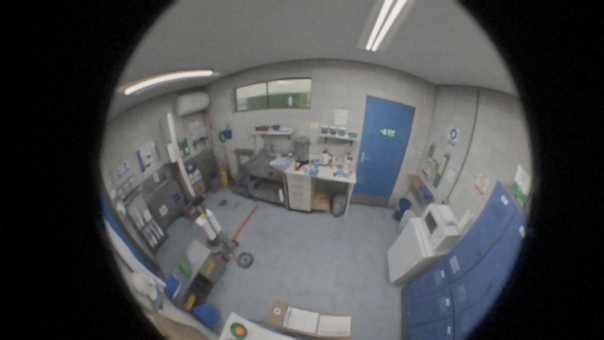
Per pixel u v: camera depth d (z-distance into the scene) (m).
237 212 2.356
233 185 2.864
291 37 0.887
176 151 1.391
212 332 0.421
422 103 1.544
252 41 0.830
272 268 1.536
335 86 1.800
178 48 0.322
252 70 1.848
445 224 0.840
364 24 0.559
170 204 1.508
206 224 1.201
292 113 2.151
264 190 2.716
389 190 2.455
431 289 0.632
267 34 0.755
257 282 1.315
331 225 2.282
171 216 1.676
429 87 1.365
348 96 1.836
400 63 1.138
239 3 0.240
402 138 1.929
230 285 1.167
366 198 2.662
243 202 2.620
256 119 2.327
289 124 2.259
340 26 0.657
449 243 0.773
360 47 1.021
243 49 0.964
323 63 1.647
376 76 1.573
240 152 2.524
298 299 1.198
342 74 1.683
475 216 0.619
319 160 2.414
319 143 2.320
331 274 1.519
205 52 0.674
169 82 0.810
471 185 0.760
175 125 1.633
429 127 1.685
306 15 0.521
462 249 0.487
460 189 0.949
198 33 0.325
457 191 1.002
